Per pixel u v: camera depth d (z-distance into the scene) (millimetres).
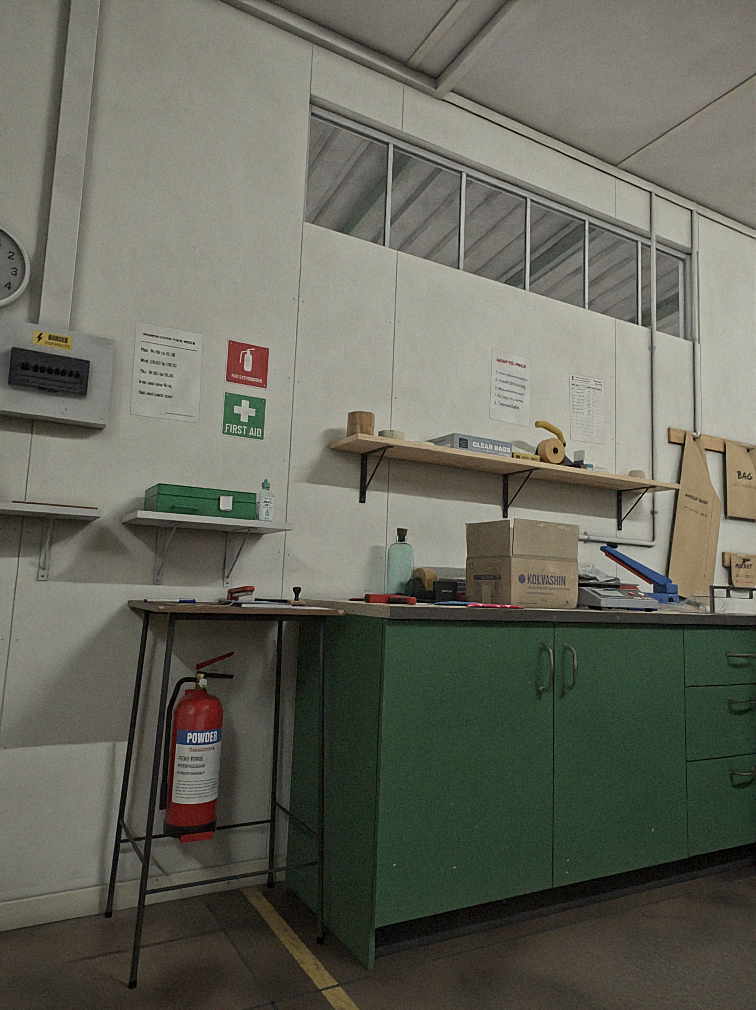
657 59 2689
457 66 2698
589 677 2176
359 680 1936
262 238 2434
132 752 2073
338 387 2526
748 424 3708
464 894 1882
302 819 2170
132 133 2246
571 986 1714
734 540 3559
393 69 2731
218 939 1868
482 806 1936
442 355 2768
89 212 2158
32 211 2079
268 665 2301
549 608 2301
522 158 3082
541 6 2468
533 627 2085
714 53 2650
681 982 1755
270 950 1823
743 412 3697
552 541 2328
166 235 2269
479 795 1935
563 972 1776
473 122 2961
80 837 1986
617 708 2221
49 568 2010
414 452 2483
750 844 2563
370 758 1841
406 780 1828
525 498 2908
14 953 1766
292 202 2505
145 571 2138
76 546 2050
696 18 2496
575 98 2912
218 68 2413
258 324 2396
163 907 2038
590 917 2084
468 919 1950
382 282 2661
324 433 2481
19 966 1709
